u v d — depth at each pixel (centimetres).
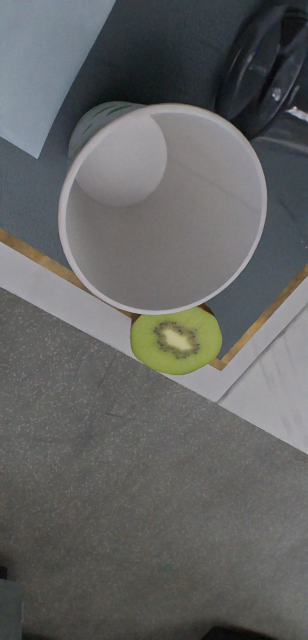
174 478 166.6
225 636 209.9
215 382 38.6
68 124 27.7
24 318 127.6
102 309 33.5
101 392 143.7
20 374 135.0
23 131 27.3
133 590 188.6
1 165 27.9
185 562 188.0
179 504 173.0
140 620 198.0
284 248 34.4
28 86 26.4
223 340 36.9
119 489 163.3
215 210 24.0
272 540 193.5
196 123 21.2
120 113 20.3
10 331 128.4
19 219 29.5
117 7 25.8
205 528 181.8
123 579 184.5
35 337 130.8
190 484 169.6
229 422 160.4
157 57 27.2
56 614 184.8
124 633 199.4
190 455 163.4
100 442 152.3
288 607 216.8
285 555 199.6
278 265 34.9
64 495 159.0
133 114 17.7
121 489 163.5
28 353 132.5
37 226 29.9
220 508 178.6
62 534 166.8
